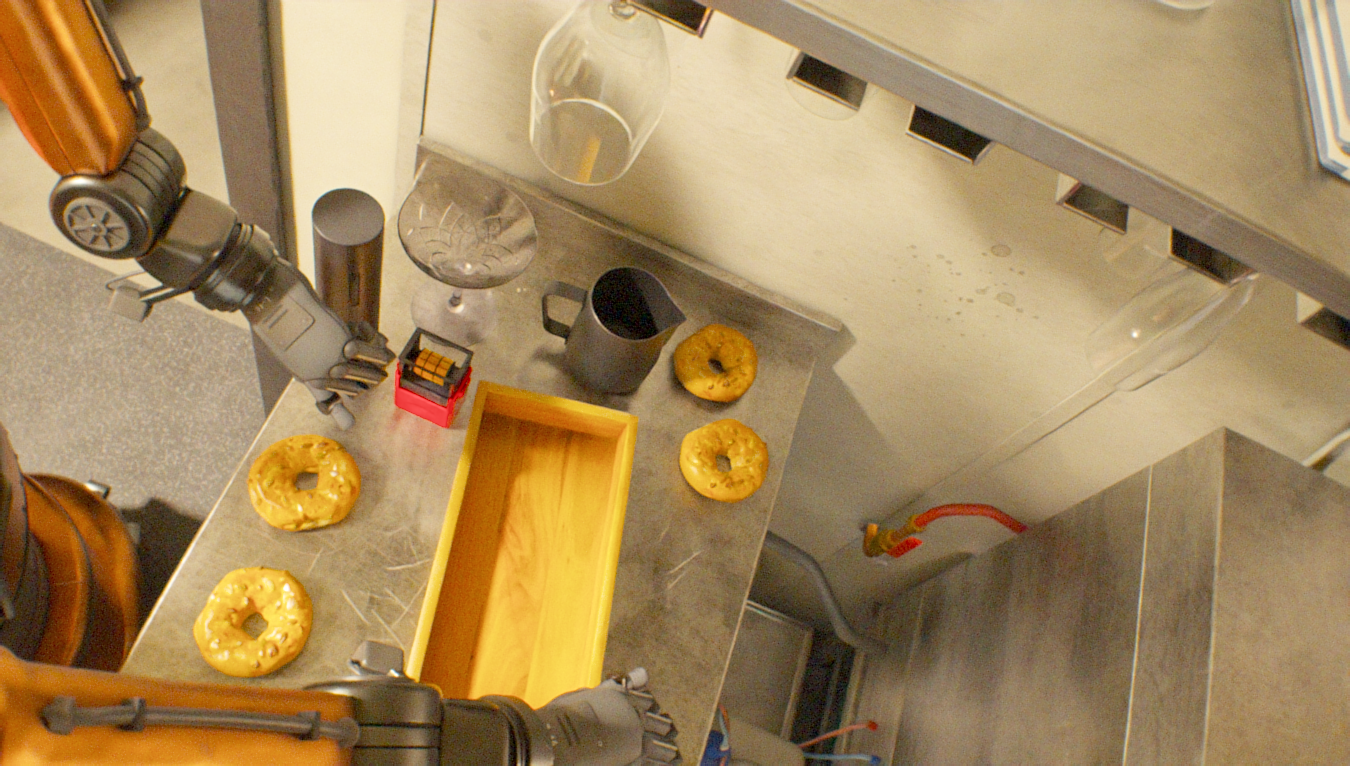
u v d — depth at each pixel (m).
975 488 1.233
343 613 0.833
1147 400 0.993
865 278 0.971
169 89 2.045
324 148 1.074
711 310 1.067
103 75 0.572
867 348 1.063
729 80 0.821
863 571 1.537
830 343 1.076
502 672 0.836
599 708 0.590
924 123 0.436
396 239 1.002
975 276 0.923
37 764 0.313
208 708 0.379
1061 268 0.881
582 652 0.861
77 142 0.582
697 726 0.872
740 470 0.969
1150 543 0.957
